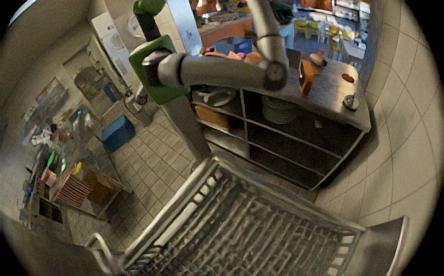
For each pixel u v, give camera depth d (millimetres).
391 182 182
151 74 374
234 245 334
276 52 293
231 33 1613
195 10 7023
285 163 1208
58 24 915
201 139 967
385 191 198
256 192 407
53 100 1866
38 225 568
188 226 402
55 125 2003
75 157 872
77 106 2275
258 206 396
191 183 484
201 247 348
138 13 364
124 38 961
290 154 944
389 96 272
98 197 1215
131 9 840
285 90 583
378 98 382
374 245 113
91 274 136
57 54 1568
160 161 1773
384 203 179
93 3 1147
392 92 245
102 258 225
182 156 1740
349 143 518
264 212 378
